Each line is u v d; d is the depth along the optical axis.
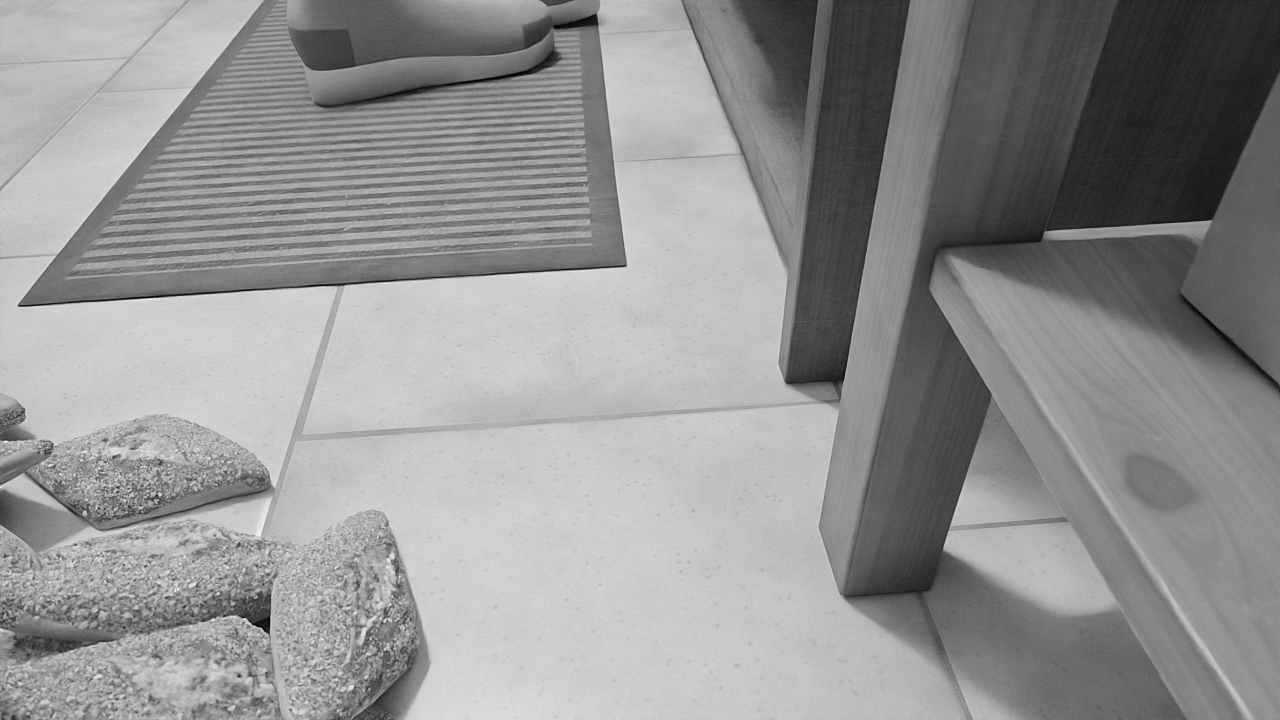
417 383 0.551
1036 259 0.285
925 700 0.379
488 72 0.911
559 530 0.456
